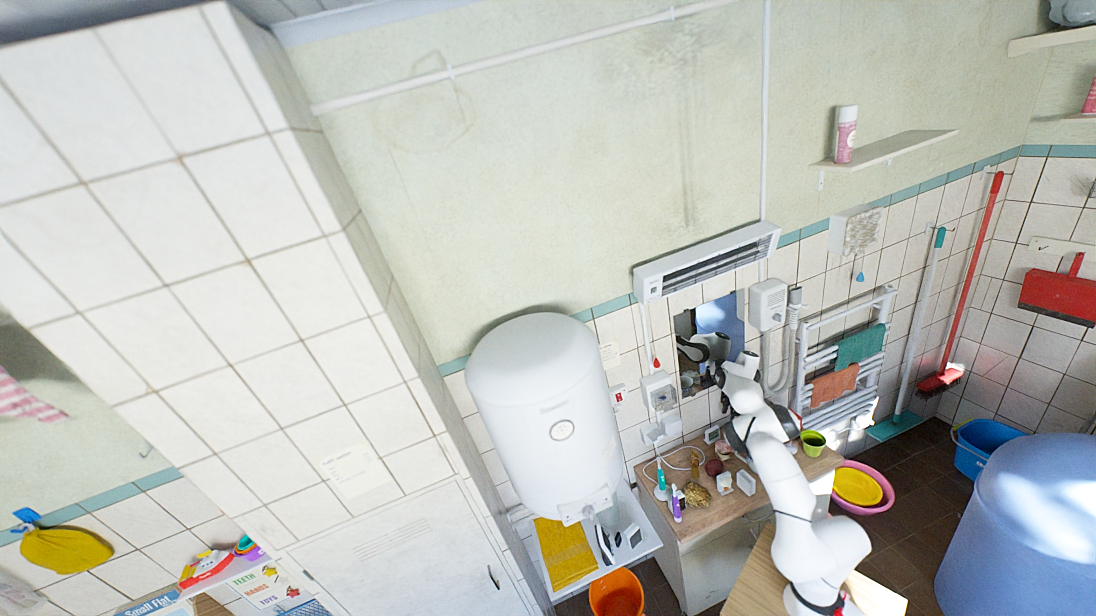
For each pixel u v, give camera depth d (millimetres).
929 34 1339
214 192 710
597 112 1121
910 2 1270
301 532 1071
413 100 978
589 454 1075
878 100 1388
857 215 1473
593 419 1048
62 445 1063
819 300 1724
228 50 639
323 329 866
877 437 2210
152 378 805
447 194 1092
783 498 1038
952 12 1331
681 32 1100
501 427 1017
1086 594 1183
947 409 2397
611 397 1550
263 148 705
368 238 995
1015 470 1276
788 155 1370
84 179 651
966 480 2120
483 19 953
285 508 1025
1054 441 1252
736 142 1290
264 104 680
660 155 1231
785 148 1355
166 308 761
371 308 879
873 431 2241
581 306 1373
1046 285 1733
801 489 1028
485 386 992
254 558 1264
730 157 1306
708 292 1517
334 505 1067
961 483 2113
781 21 1171
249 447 928
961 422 2346
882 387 2168
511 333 1133
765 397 1894
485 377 1000
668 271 1271
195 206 710
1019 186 1753
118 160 654
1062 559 1185
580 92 1086
